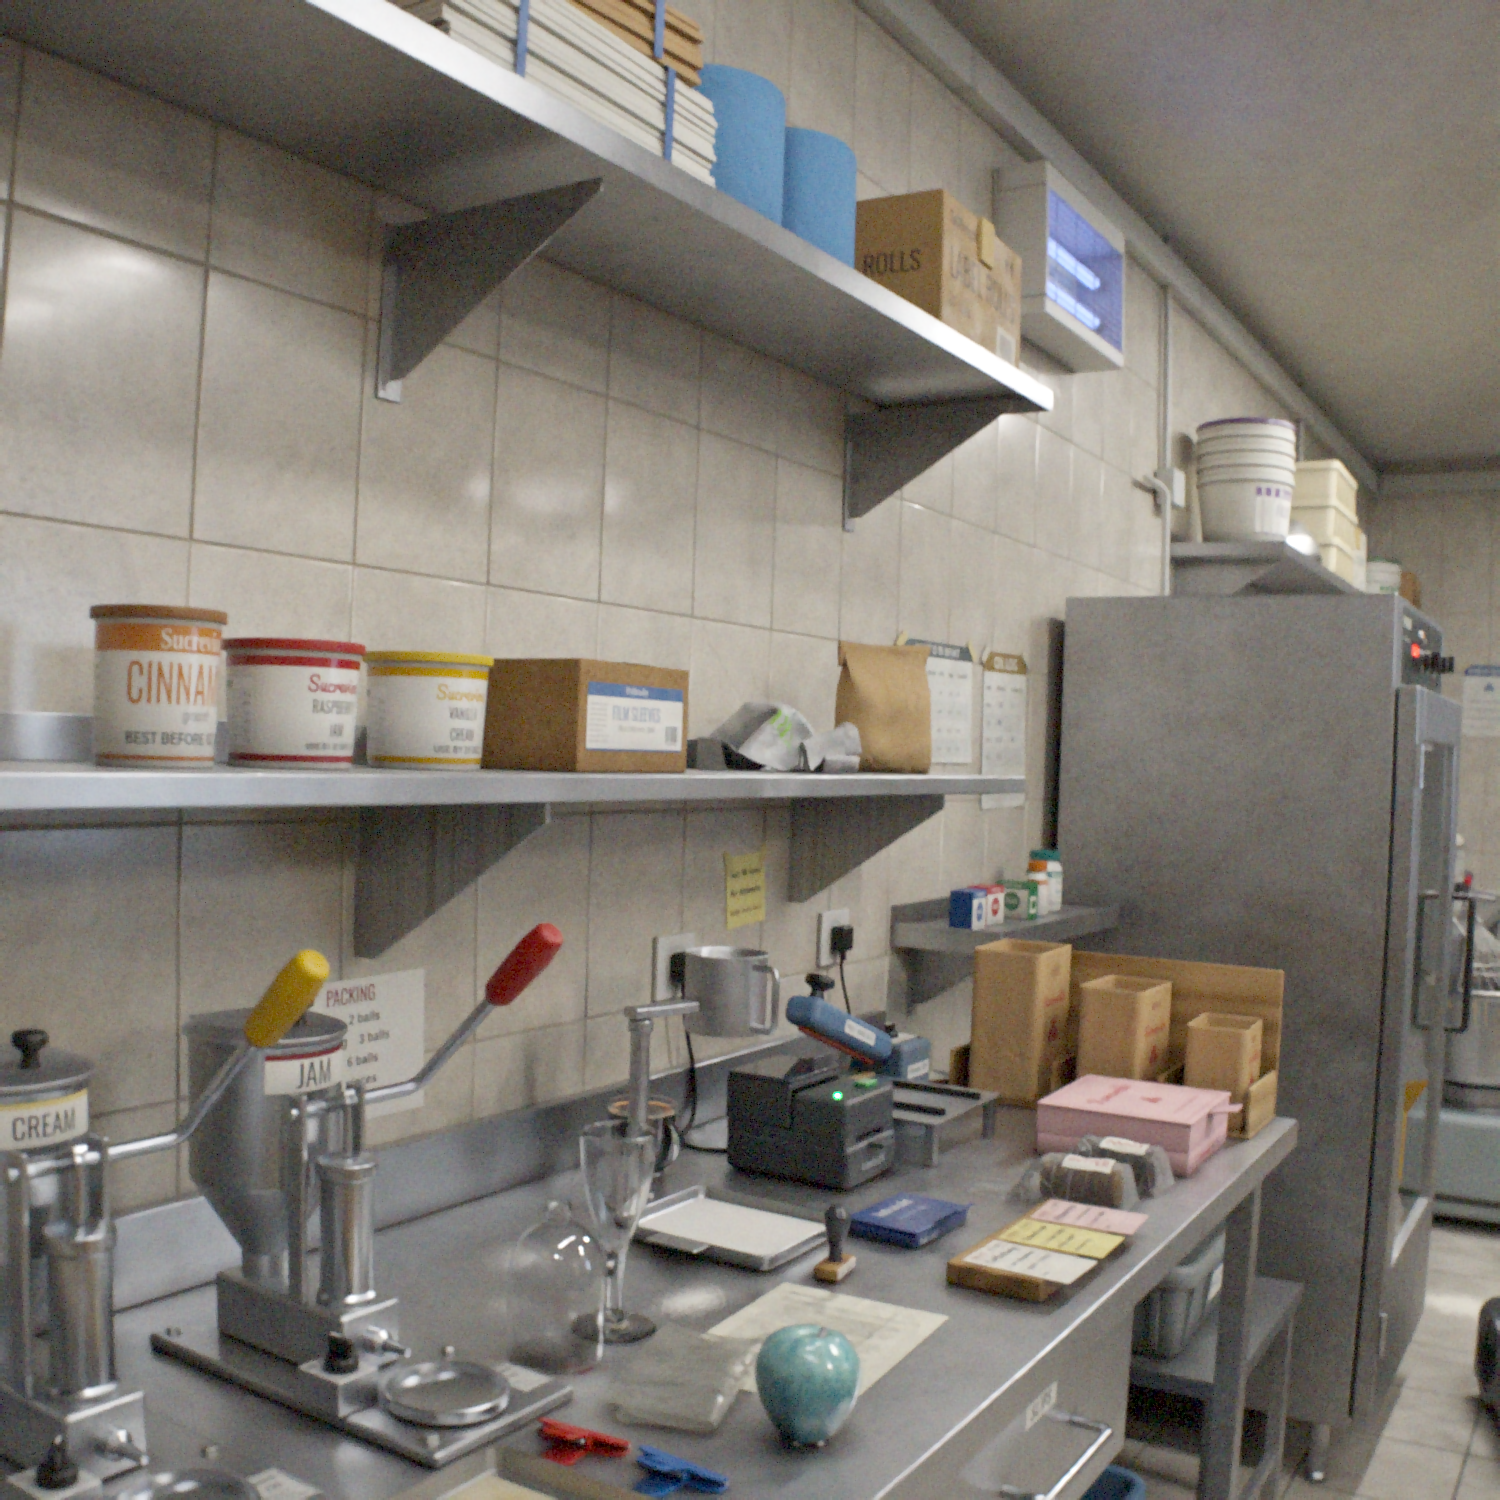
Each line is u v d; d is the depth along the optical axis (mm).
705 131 1483
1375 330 4360
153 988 1296
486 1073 1676
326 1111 1143
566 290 1741
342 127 1317
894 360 2107
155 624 1066
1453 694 6149
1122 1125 1839
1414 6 2424
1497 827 6049
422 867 1447
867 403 2380
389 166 1413
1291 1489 2749
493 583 1658
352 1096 1135
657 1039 1956
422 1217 1556
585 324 1774
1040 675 3052
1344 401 5258
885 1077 2084
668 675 1565
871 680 2097
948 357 2077
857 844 2152
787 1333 1069
